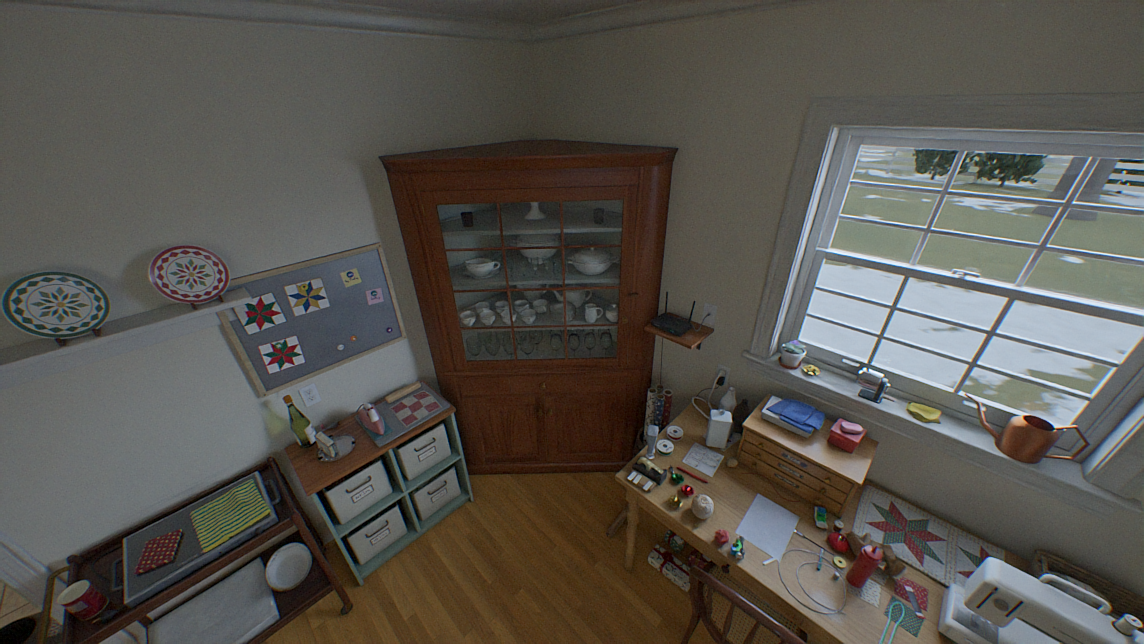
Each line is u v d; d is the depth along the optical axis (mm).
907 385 1610
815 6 1315
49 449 1406
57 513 1477
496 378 2342
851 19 1266
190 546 1519
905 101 1237
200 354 1619
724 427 1859
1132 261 1131
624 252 1953
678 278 2098
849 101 1330
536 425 2539
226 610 1797
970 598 1177
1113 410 1235
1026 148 1188
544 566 2203
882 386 1578
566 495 2589
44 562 1497
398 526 2244
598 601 2044
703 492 1720
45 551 1489
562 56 2091
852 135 1462
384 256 1993
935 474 1584
